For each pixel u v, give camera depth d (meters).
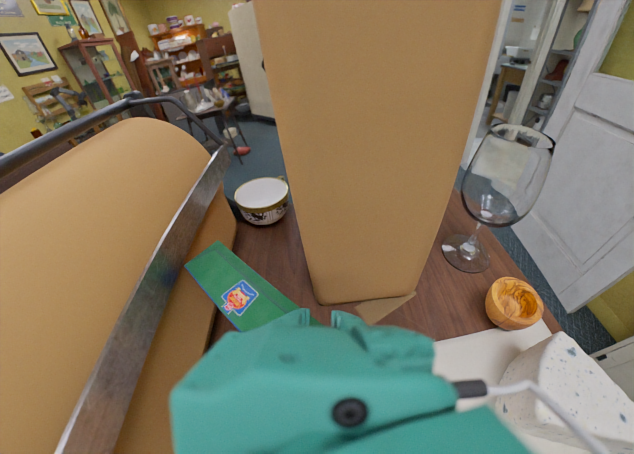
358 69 0.104
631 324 0.785
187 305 0.193
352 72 0.105
